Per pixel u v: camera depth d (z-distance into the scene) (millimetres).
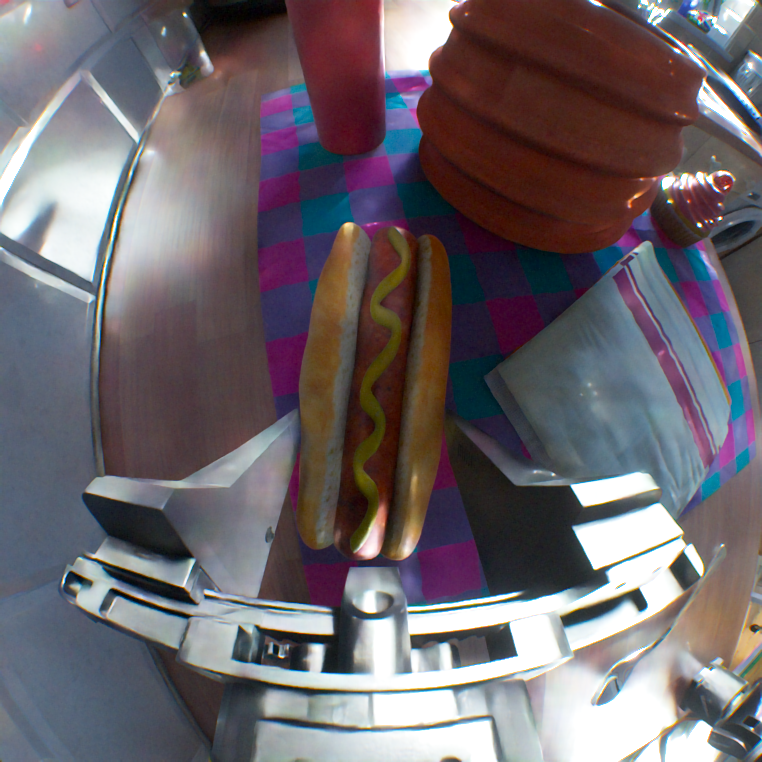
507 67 74
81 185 138
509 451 88
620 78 52
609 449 135
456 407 155
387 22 235
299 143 188
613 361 141
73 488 126
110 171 169
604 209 111
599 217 113
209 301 170
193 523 54
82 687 61
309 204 177
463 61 86
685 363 141
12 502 78
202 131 201
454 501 147
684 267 165
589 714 111
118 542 50
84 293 158
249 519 79
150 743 71
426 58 211
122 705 77
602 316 144
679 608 123
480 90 89
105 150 155
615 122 69
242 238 176
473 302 163
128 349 168
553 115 80
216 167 190
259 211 178
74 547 111
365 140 171
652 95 51
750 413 143
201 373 163
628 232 170
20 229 91
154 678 116
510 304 163
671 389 139
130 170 192
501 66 75
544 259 167
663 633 113
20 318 100
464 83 92
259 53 228
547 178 107
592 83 58
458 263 167
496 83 82
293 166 184
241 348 164
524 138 92
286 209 177
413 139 185
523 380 141
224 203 182
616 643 124
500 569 76
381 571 52
